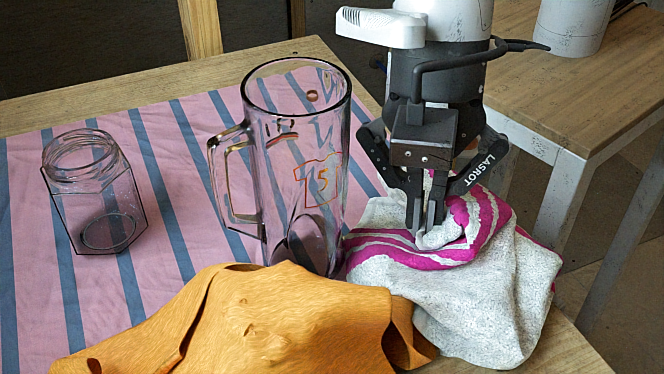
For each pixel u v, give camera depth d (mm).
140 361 459
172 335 459
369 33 416
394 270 482
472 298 453
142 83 771
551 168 1960
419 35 394
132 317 498
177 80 776
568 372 462
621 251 1126
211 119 708
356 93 752
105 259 546
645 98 736
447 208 516
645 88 753
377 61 2061
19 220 583
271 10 1929
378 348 426
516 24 882
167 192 613
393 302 452
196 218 585
